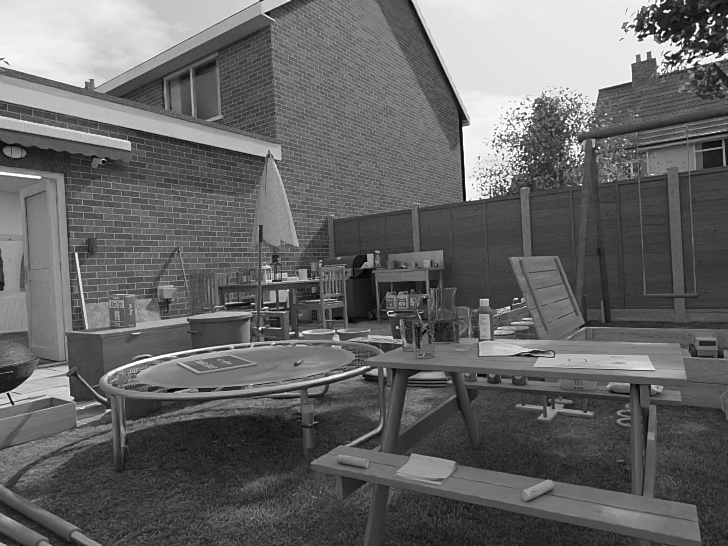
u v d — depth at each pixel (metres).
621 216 6.232
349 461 1.317
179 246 6.449
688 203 5.819
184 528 1.604
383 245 8.345
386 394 3.191
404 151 11.389
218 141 6.934
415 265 7.558
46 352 5.547
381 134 10.608
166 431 2.636
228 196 7.144
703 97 9.076
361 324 7.546
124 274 5.828
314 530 1.548
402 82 11.450
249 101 8.341
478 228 7.348
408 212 8.021
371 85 10.368
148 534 1.579
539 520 1.526
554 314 3.434
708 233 5.715
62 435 2.668
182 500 1.810
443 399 3.000
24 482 2.043
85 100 5.462
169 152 6.387
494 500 1.087
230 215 7.159
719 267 5.664
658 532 0.924
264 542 1.485
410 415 2.690
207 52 8.879
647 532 0.933
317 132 8.852
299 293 8.286
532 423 2.455
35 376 4.575
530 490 1.075
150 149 6.170
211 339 3.336
